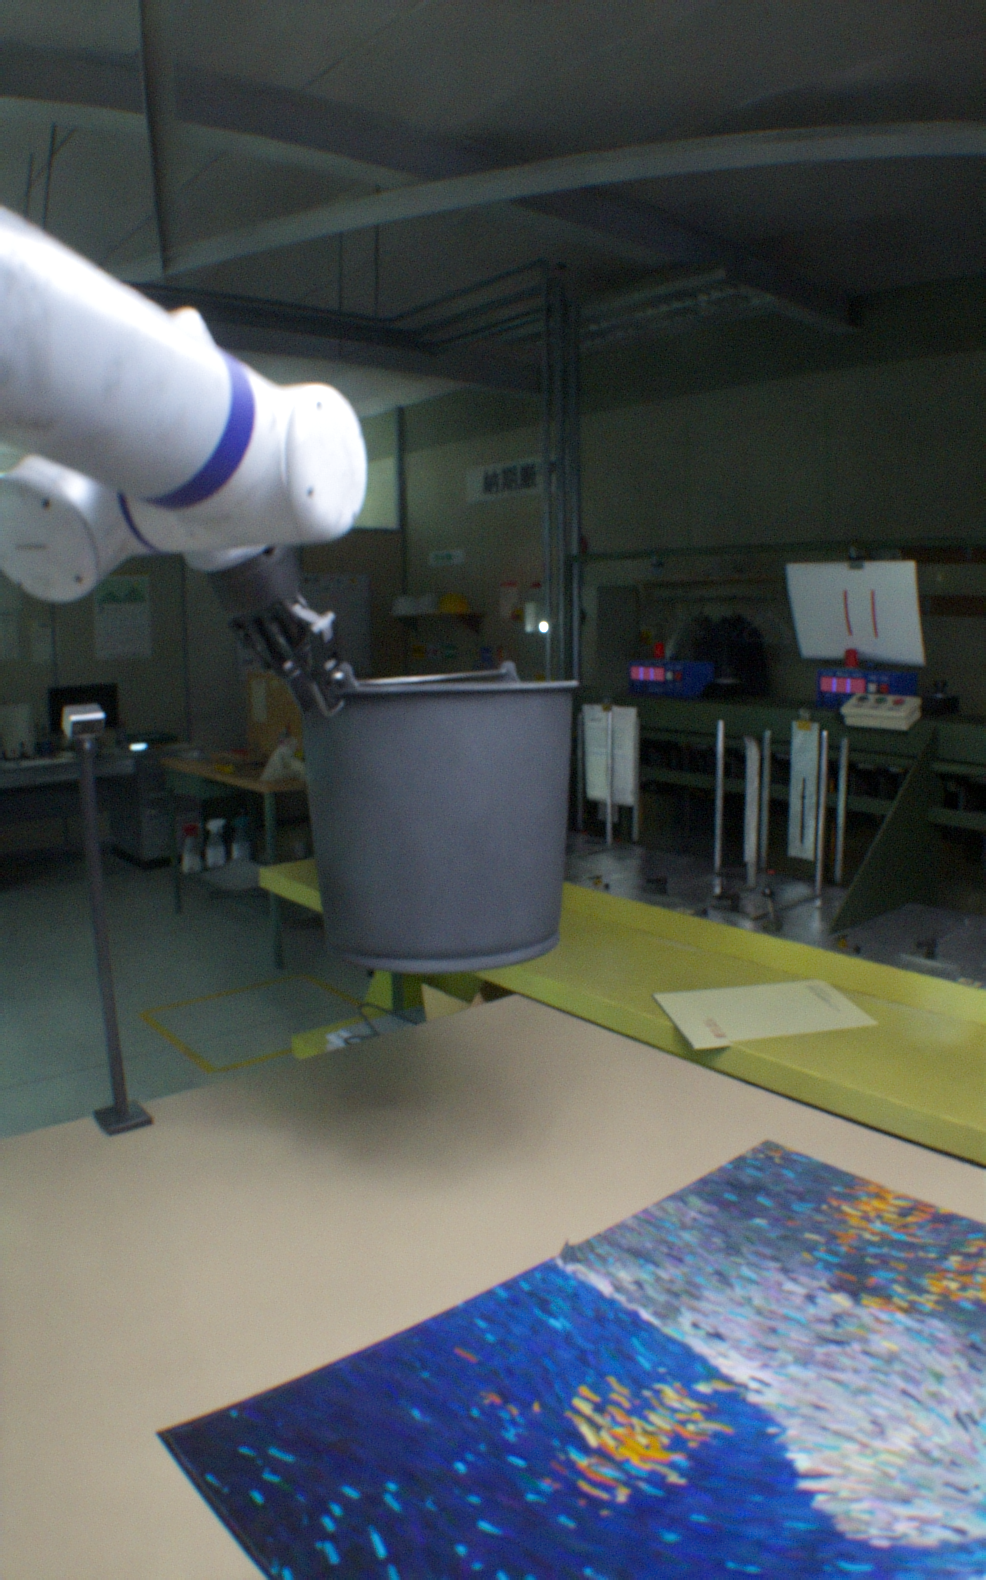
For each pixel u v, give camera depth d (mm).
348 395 7113
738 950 1989
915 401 4525
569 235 3541
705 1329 837
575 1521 620
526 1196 1072
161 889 5571
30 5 1934
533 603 6161
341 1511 626
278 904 4250
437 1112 1270
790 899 2177
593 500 6195
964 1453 646
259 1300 880
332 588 7328
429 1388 767
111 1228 982
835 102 2699
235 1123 1230
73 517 625
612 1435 710
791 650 5253
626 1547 593
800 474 5072
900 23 2171
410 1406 745
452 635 7395
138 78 2397
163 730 6632
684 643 5162
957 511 4451
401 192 3062
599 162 2844
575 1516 625
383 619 7669
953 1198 1018
